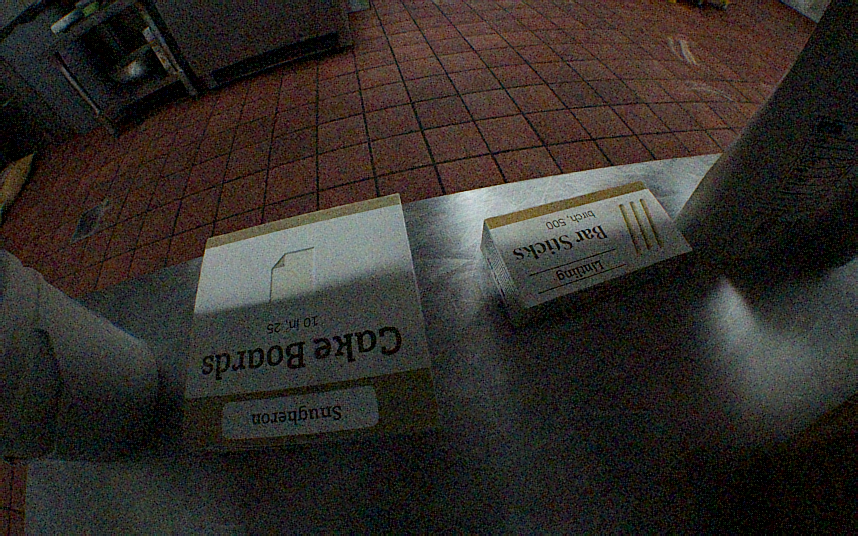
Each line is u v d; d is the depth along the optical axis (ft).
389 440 1.096
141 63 3.665
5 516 1.562
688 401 1.001
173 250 2.720
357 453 1.084
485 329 1.249
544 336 1.206
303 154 3.079
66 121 4.263
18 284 0.687
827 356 0.928
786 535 0.651
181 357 1.331
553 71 3.395
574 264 1.115
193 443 0.925
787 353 0.987
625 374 1.092
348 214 1.293
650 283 1.244
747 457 0.850
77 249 3.013
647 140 2.717
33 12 2.545
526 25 4.110
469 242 1.439
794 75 0.509
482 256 1.399
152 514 1.000
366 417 0.927
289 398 0.975
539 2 4.627
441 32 4.152
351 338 1.049
